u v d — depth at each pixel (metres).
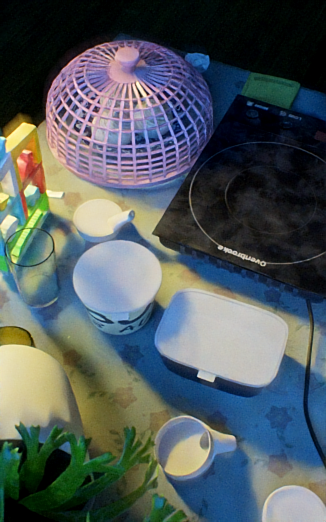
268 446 0.863
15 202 0.954
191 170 1.088
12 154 0.899
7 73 2.477
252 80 1.293
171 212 1.033
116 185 1.119
